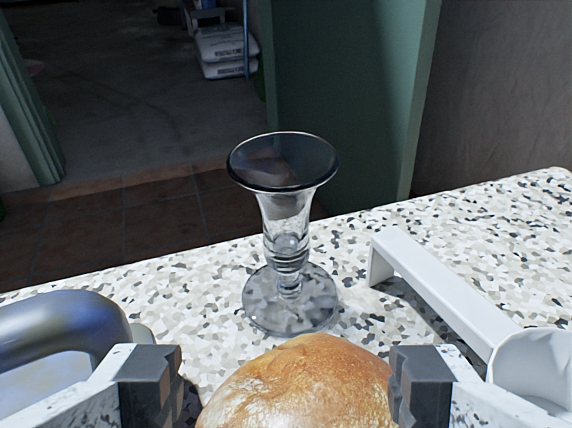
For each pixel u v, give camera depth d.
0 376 0.189
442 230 0.309
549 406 0.201
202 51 2.724
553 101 1.010
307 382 0.153
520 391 0.204
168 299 0.267
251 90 2.678
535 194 0.339
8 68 1.582
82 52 3.490
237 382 0.169
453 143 1.405
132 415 0.085
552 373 0.195
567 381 0.194
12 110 1.656
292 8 1.424
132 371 0.087
